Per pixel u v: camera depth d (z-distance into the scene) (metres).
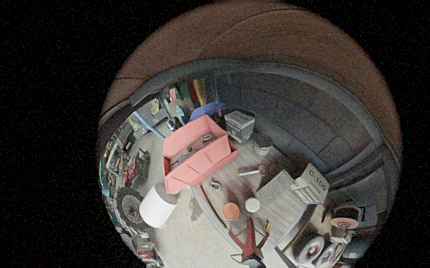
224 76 0.552
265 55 0.128
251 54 0.132
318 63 0.056
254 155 0.566
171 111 0.532
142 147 0.736
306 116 0.319
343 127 0.175
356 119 0.098
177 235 0.234
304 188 0.321
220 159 0.429
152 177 0.493
